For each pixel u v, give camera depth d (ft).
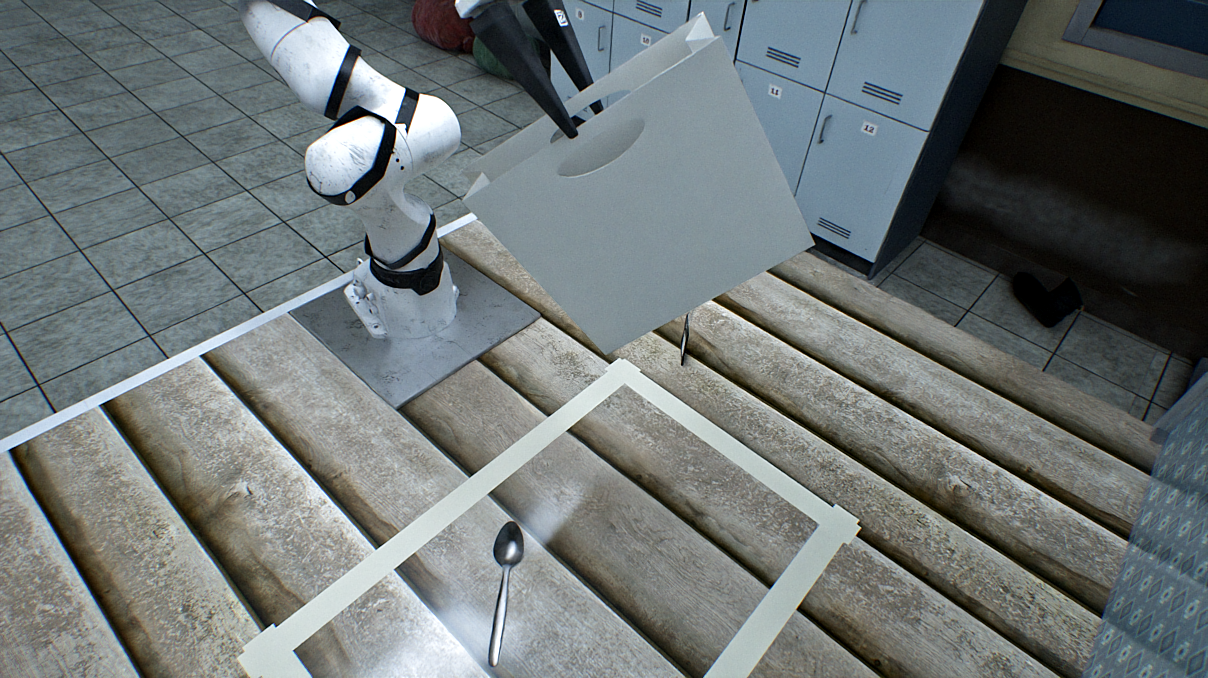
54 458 3.222
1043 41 7.653
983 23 6.738
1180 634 2.238
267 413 3.496
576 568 2.979
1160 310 8.129
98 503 3.065
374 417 3.521
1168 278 7.915
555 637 2.755
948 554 3.144
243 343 3.849
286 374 3.699
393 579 2.891
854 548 3.136
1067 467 3.564
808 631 2.838
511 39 1.944
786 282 4.579
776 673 2.705
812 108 8.222
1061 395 3.953
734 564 3.040
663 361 3.954
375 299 3.842
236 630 2.697
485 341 3.936
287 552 2.950
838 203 8.596
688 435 3.563
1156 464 3.582
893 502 3.336
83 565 2.851
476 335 3.968
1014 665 2.788
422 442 3.423
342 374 3.725
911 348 4.171
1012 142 8.366
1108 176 7.842
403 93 3.287
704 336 4.133
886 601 2.957
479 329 4.007
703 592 2.935
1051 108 7.910
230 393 3.578
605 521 3.159
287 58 3.138
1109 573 3.124
